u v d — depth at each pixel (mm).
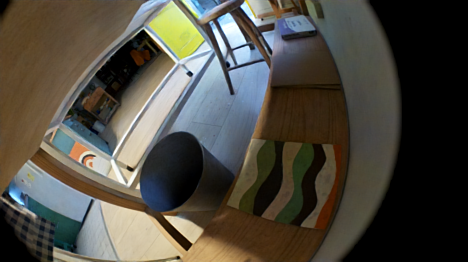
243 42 1114
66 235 673
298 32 377
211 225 236
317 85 251
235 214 226
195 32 1777
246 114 636
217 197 327
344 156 127
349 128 187
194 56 1039
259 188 230
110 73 5488
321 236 69
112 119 2697
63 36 83
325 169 149
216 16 443
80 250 593
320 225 87
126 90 3855
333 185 117
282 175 213
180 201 417
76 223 898
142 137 1190
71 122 1209
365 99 95
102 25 160
